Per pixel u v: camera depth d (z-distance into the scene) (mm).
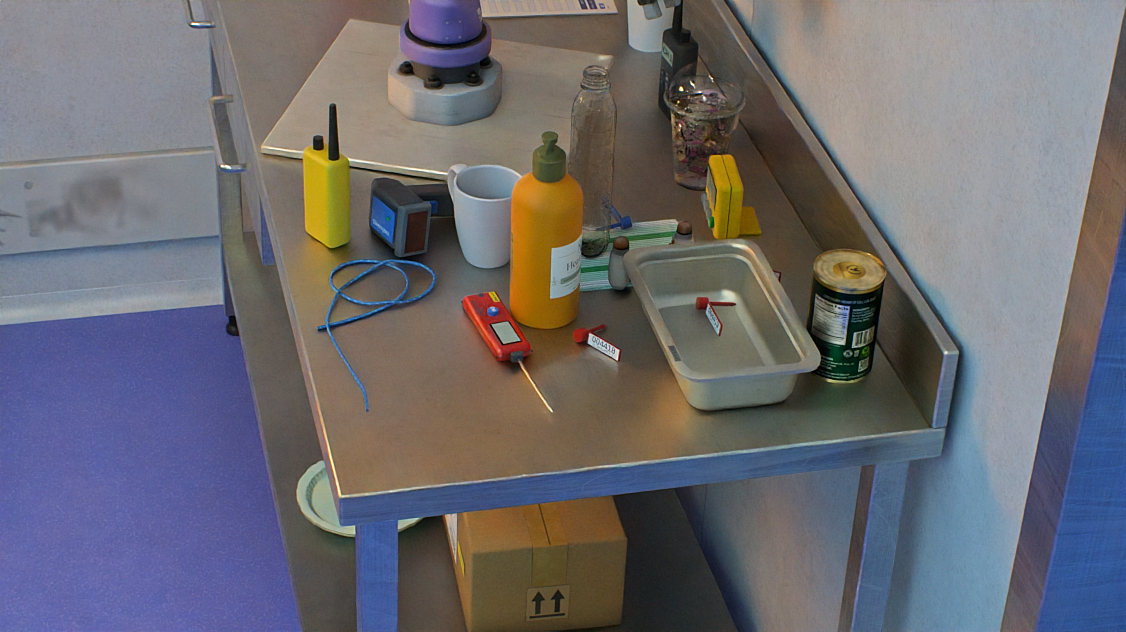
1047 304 2133
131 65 3851
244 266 3870
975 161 2267
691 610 3168
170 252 4079
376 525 2288
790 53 2799
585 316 2519
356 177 2756
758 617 3179
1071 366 2079
